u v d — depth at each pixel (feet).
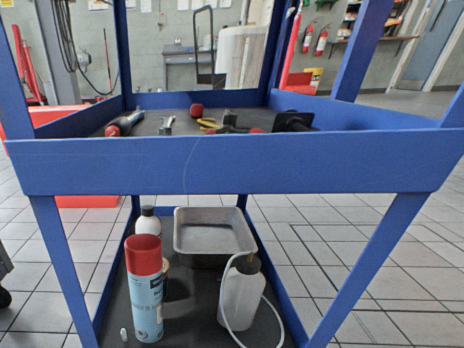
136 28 18.864
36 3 6.772
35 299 2.978
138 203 3.342
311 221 4.210
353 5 24.070
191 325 1.962
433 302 2.711
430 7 19.500
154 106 2.651
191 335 1.888
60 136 1.250
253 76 7.866
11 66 0.728
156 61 19.990
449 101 15.136
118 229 4.239
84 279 3.236
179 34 18.908
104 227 4.312
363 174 0.835
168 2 17.896
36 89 20.039
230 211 3.122
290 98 1.990
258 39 7.308
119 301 2.198
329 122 1.470
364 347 2.316
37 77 21.184
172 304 2.146
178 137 0.803
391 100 16.558
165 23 18.585
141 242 1.399
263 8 24.226
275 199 4.958
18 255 3.732
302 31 18.351
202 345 1.816
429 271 3.108
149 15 18.379
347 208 4.536
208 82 7.098
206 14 18.142
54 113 3.847
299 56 19.217
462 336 2.368
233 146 0.809
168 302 2.166
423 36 20.069
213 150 0.820
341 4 17.383
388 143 0.774
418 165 0.806
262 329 1.907
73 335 2.546
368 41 8.188
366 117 1.182
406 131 0.751
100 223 4.433
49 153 0.862
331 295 2.850
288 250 3.574
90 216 4.669
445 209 4.364
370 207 4.533
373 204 4.621
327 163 0.821
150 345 1.832
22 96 0.773
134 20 18.598
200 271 2.482
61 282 1.267
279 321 1.945
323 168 0.832
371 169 0.824
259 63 7.755
